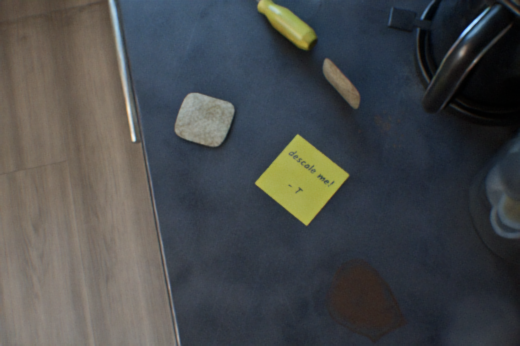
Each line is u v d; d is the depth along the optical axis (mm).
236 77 885
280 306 815
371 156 855
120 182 1798
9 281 1743
